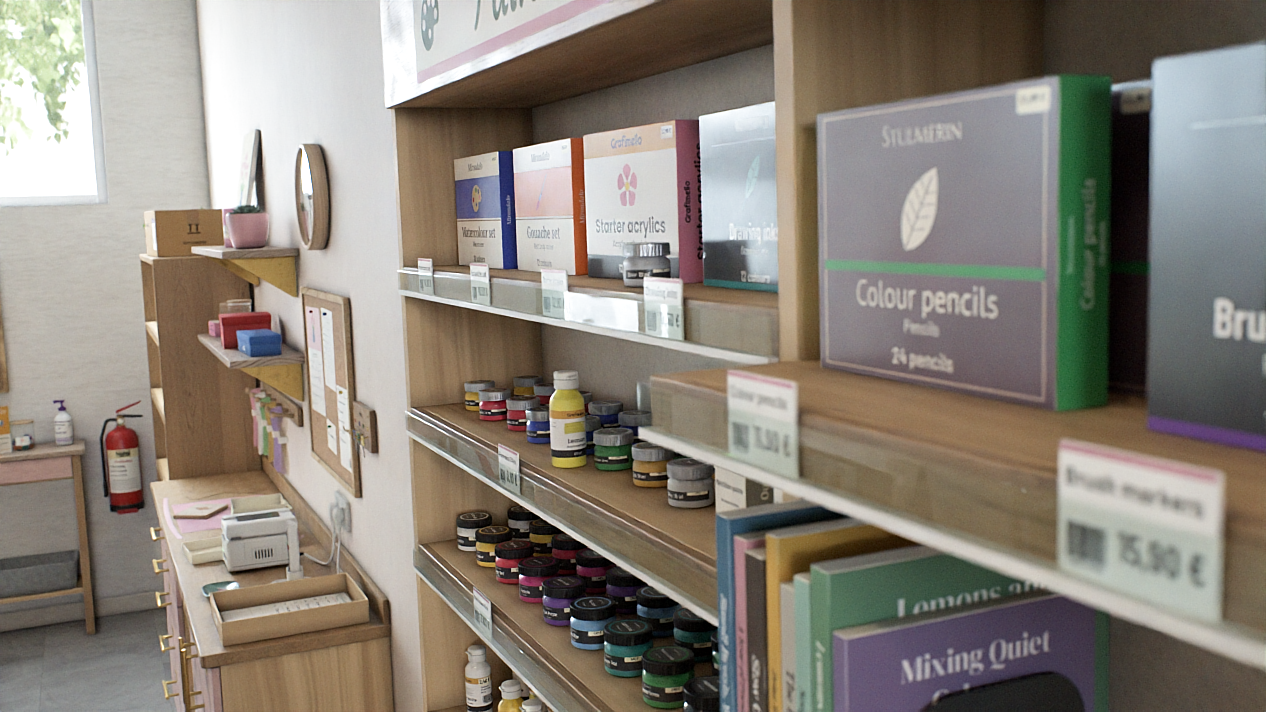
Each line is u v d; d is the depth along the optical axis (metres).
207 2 5.297
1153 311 0.475
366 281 2.774
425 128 1.617
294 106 3.473
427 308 1.641
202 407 4.580
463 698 1.713
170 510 4.026
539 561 1.411
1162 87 0.463
